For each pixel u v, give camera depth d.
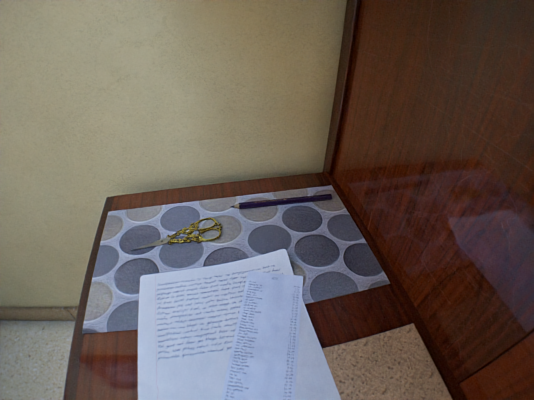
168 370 0.281
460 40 0.233
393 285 0.386
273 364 0.294
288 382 0.278
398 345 0.312
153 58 0.419
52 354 0.726
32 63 0.371
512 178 0.206
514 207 0.207
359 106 0.449
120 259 0.398
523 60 0.176
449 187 0.284
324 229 0.467
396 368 0.289
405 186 0.362
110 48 0.393
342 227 0.472
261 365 0.292
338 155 0.553
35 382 0.647
